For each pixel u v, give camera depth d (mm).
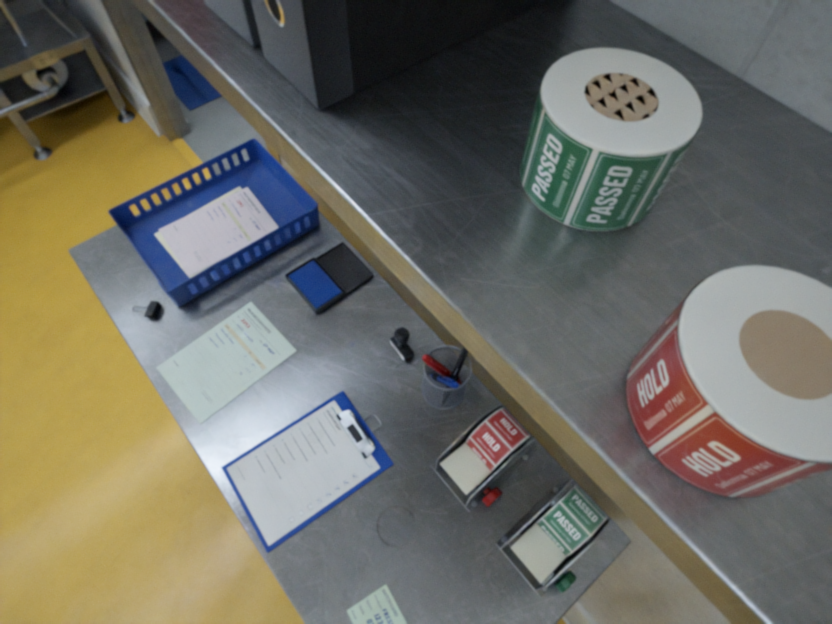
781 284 234
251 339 1039
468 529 879
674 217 333
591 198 302
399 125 367
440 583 838
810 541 240
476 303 297
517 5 426
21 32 2177
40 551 1659
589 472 276
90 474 1778
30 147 2509
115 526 1701
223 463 921
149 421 1873
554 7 442
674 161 287
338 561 850
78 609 1585
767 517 245
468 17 401
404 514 888
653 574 1009
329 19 326
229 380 995
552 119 285
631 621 1242
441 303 306
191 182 1191
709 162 357
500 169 349
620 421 266
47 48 2216
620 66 306
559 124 282
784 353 217
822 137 373
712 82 399
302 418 961
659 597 1045
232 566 1653
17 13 2592
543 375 277
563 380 276
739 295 230
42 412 1879
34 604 1588
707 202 339
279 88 382
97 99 2686
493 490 870
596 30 428
